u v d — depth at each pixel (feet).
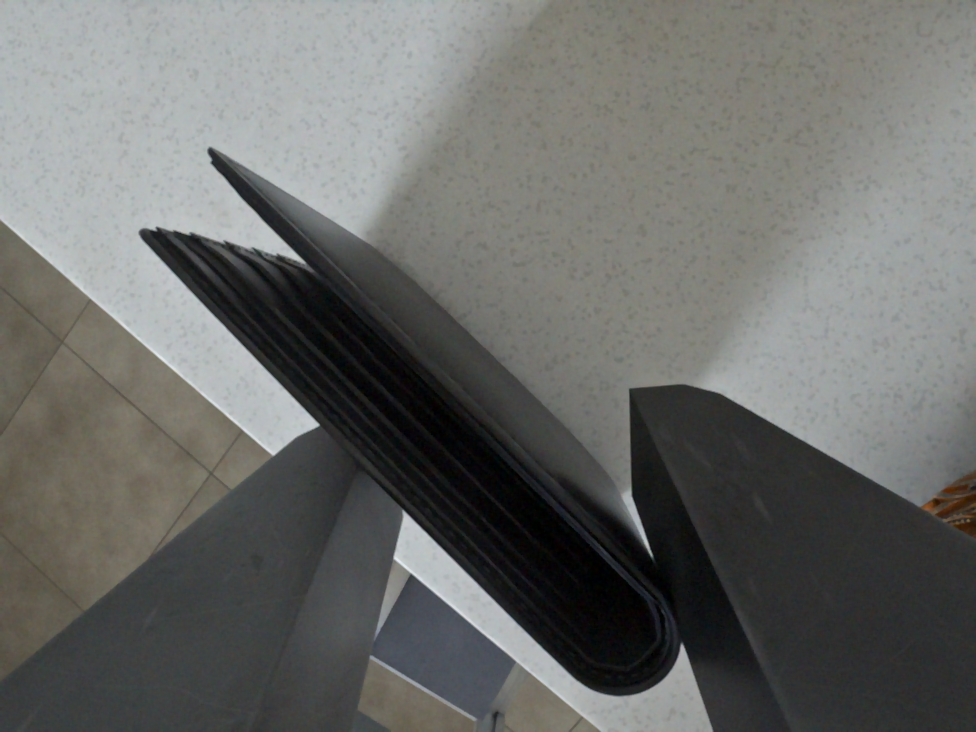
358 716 0.768
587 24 0.537
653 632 0.288
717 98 0.525
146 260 0.601
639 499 0.341
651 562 0.299
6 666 4.036
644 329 0.539
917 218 0.506
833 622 0.174
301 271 0.427
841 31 0.509
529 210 0.549
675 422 0.295
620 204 0.539
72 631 0.215
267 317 0.316
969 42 0.496
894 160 0.507
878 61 0.506
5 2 0.614
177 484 3.818
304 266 0.464
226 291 0.304
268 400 0.589
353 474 0.290
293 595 0.216
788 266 0.522
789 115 0.517
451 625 2.761
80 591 3.939
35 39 0.610
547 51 0.543
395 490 0.284
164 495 3.833
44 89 0.610
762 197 0.523
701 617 0.226
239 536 0.256
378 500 0.327
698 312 0.533
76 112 0.606
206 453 3.784
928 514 0.212
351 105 0.568
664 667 0.270
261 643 0.197
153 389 3.819
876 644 0.166
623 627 0.320
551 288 0.549
